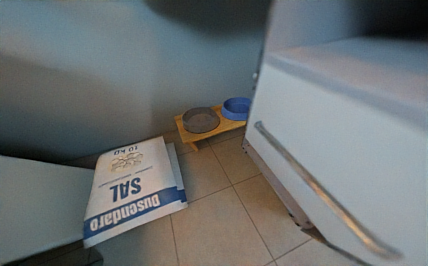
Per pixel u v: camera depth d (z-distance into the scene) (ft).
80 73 1.278
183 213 1.624
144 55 1.343
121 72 1.403
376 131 0.375
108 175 1.495
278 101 0.726
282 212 1.555
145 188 1.351
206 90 2.080
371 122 0.376
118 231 1.193
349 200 0.574
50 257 1.413
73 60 1.174
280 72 0.617
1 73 1.081
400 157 0.351
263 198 1.681
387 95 0.323
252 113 1.126
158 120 2.286
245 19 1.392
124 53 1.267
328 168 0.604
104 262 1.353
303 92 0.547
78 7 0.933
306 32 0.618
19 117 1.425
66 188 1.514
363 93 0.364
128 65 1.369
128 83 1.533
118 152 1.726
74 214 1.461
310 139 0.629
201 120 2.069
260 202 1.650
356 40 0.691
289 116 0.696
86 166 2.248
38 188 1.293
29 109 1.392
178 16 1.173
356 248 0.668
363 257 0.650
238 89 2.341
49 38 1.010
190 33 1.321
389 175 0.393
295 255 1.288
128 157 1.647
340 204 0.635
